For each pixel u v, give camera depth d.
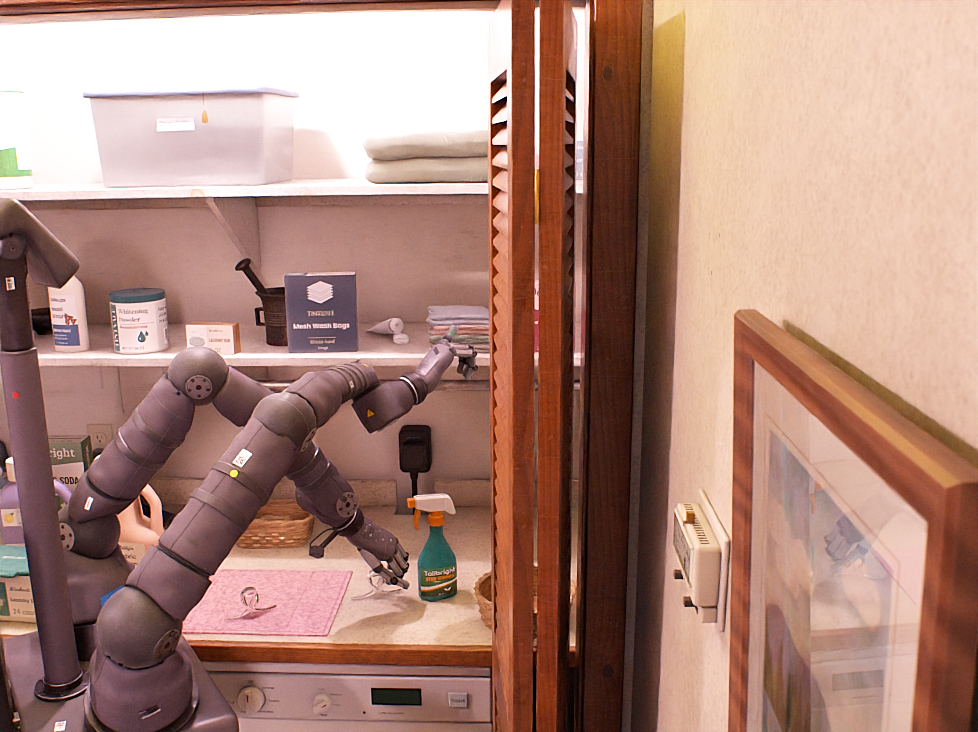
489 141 1.411
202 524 1.300
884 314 0.491
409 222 2.307
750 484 0.685
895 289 0.476
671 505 1.185
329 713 1.806
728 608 0.859
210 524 1.304
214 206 1.992
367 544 1.812
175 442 1.549
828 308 0.582
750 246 0.779
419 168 1.911
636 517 1.509
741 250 0.811
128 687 1.269
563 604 1.431
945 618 0.349
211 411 2.442
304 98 2.246
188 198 2.294
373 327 2.215
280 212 2.313
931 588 0.364
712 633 0.929
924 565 0.371
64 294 2.028
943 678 0.355
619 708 1.575
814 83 0.605
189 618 1.849
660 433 1.279
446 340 1.901
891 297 0.481
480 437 2.431
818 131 0.598
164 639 1.258
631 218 1.382
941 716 0.358
